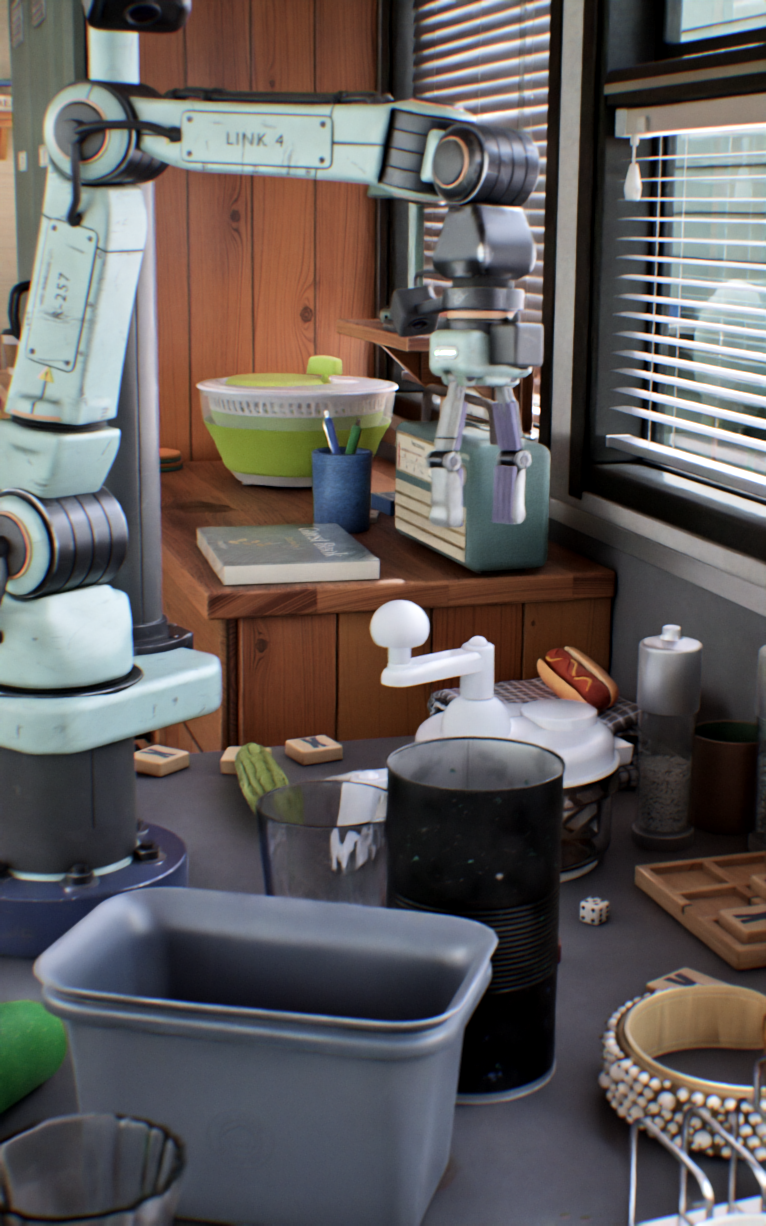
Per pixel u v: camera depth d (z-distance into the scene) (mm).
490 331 986
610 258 1814
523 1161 939
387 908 1014
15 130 3312
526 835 974
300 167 1050
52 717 1161
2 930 1178
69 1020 844
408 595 1722
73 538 1168
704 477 1636
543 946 999
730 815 1435
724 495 1670
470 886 970
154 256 1264
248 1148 854
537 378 2058
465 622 1758
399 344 1948
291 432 2210
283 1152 850
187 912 950
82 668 1180
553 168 1895
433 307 1043
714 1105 932
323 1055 829
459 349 982
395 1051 808
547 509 1753
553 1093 1012
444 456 986
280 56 2468
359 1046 811
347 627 1720
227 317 2521
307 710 1724
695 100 1635
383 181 1029
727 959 1191
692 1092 943
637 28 1772
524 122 2057
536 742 1325
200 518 2052
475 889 970
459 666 1310
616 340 1835
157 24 1188
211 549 1767
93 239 1113
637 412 1787
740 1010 1064
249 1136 852
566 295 1886
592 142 1796
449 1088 894
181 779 1557
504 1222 882
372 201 2552
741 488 1565
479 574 1762
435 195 1023
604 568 1802
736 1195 910
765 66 1457
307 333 2562
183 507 2126
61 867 1202
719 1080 1031
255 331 2537
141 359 1264
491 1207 895
